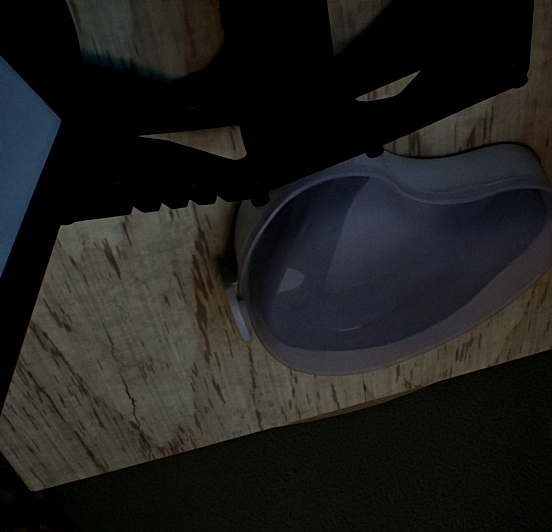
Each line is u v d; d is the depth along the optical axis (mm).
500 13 254
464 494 1304
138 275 348
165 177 272
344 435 1345
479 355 440
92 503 1337
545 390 1346
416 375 441
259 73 261
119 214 279
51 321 356
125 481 1345
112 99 271
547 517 1284
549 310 425
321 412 447
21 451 417
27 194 53
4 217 50
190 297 364
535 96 324
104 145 261
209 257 349
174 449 443
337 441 1343
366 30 288
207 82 282
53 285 342
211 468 1343
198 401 417
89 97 246
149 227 331
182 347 386
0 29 224
